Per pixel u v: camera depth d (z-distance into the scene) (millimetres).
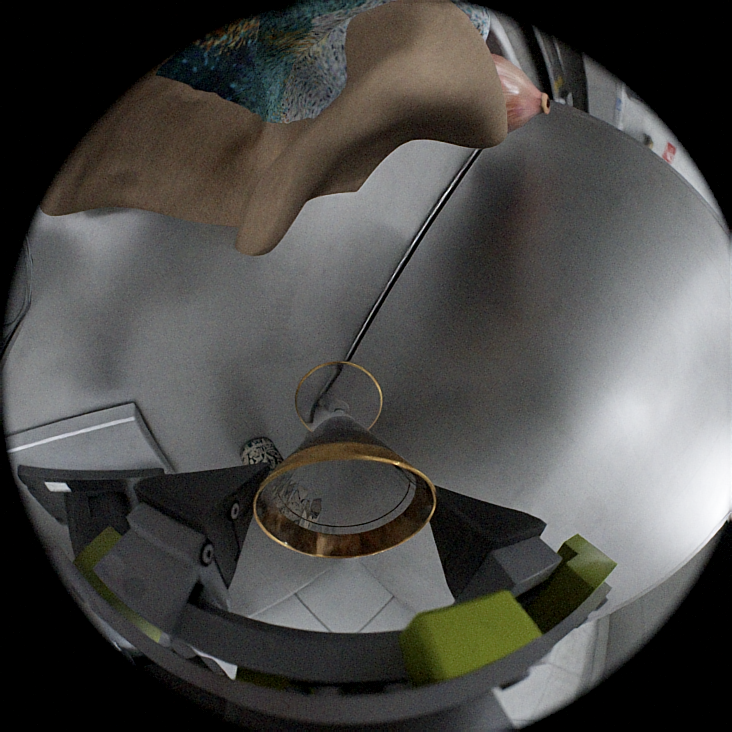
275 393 201
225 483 54
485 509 65
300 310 155
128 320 62
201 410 143
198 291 89
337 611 222
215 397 148
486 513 61
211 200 59
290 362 187
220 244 81
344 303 181
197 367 119
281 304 139
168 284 72
